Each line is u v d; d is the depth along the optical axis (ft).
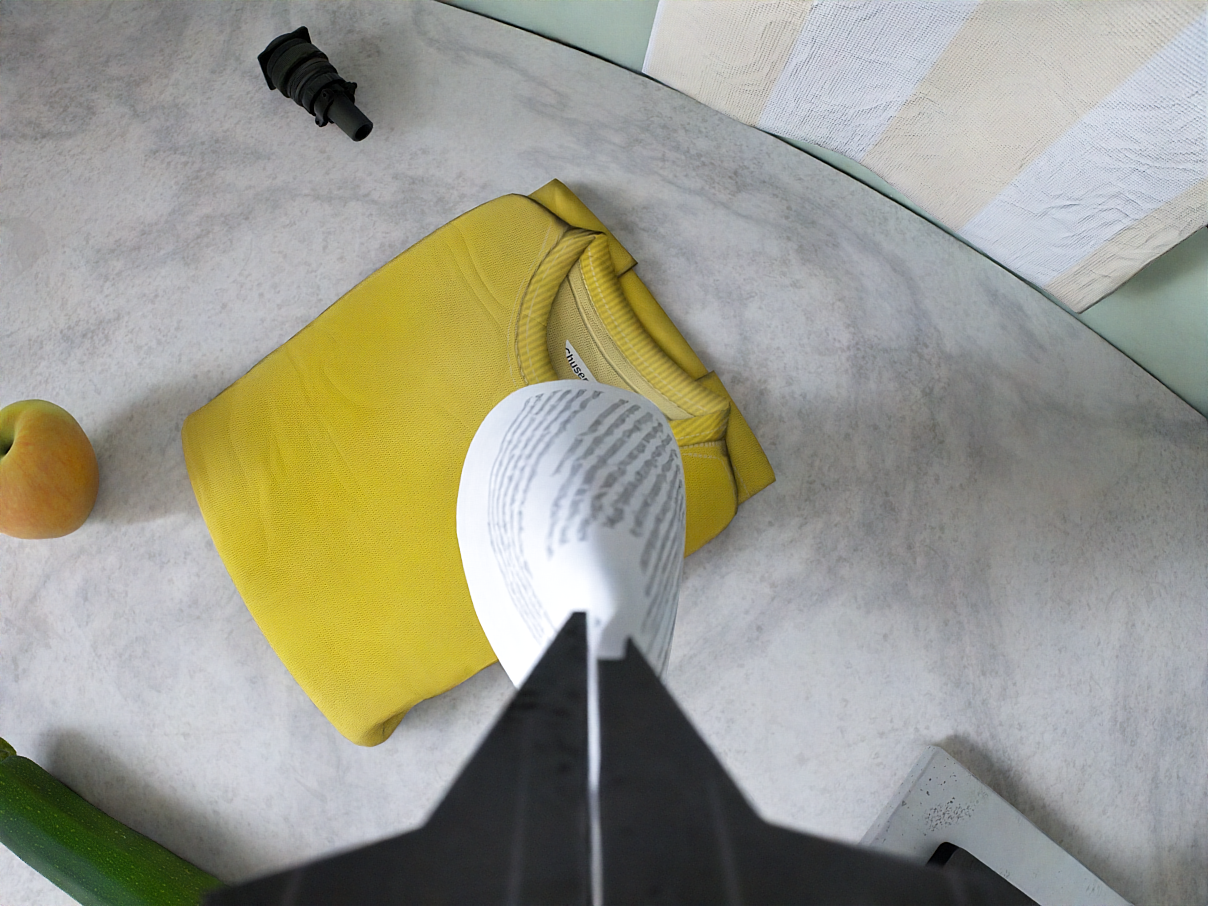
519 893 0.205
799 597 1.155
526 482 0.557
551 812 0.237
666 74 1.049
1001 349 1.292
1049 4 0.639
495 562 0.598
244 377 1.074
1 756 0.888
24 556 1.027
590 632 0.387
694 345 1.223
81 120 1.203
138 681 1.014
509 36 1.325
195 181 1.197
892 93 0.886
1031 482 1.242
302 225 1.199
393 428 1.093
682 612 1.132
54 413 0.912
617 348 1.191
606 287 1.204
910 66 0.826
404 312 1.124
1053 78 0.717
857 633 1.152
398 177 1.235
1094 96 0.691
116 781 0.973
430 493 1.083
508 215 1.177
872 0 0.739
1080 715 1.162
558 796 0.245
